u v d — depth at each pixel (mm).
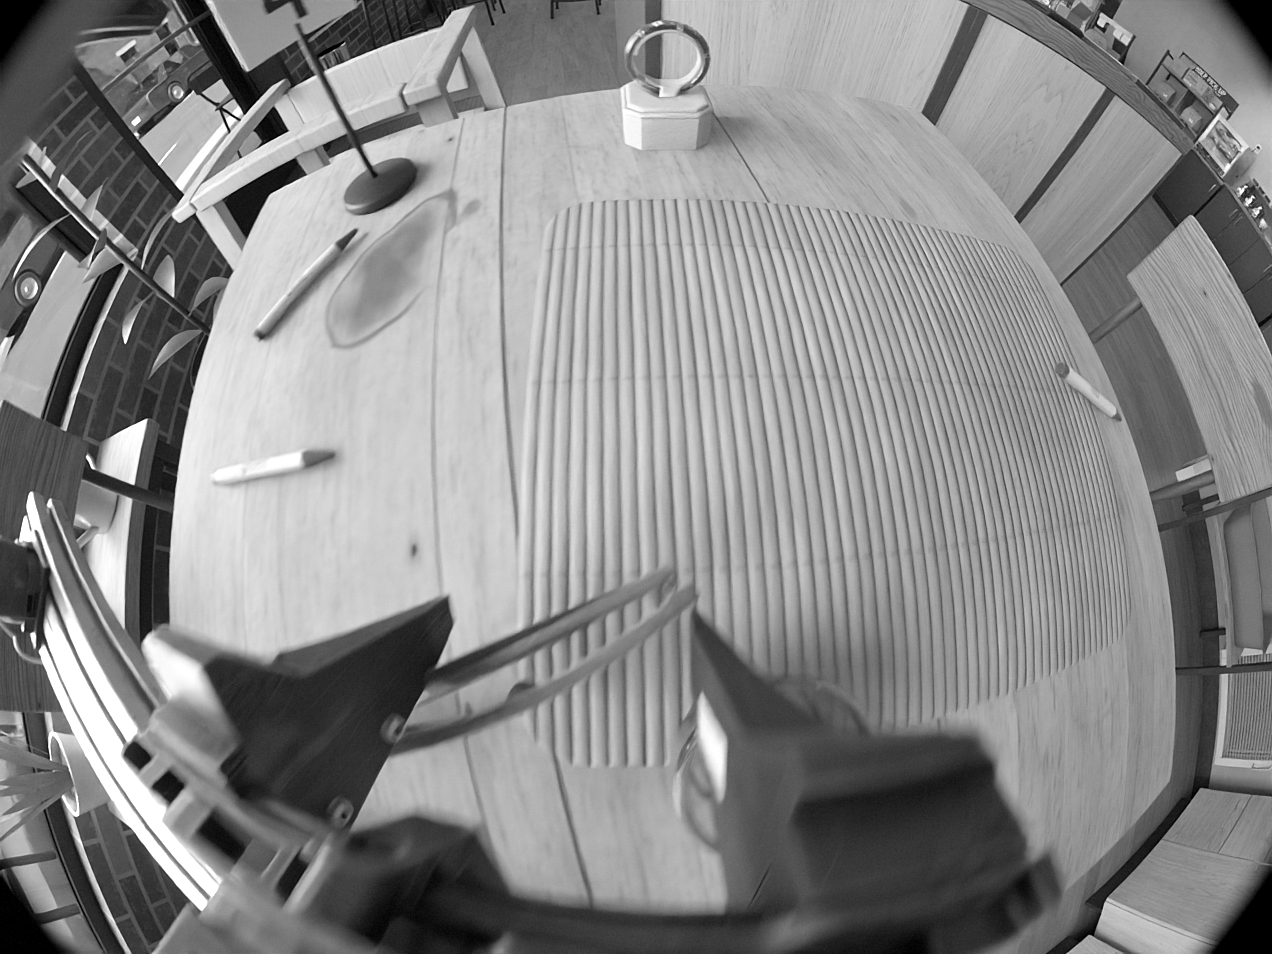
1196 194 1174
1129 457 161
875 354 175
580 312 182
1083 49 190
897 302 184
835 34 306
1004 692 127
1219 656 542
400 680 94
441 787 127
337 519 160
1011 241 213
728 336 177
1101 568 139
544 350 176
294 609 147
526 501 157
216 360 191
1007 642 133
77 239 381
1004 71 289
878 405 167
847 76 361
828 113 252
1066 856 92
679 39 326
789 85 383
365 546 156
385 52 392
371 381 180
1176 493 281
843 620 141
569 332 179
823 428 164
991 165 459
